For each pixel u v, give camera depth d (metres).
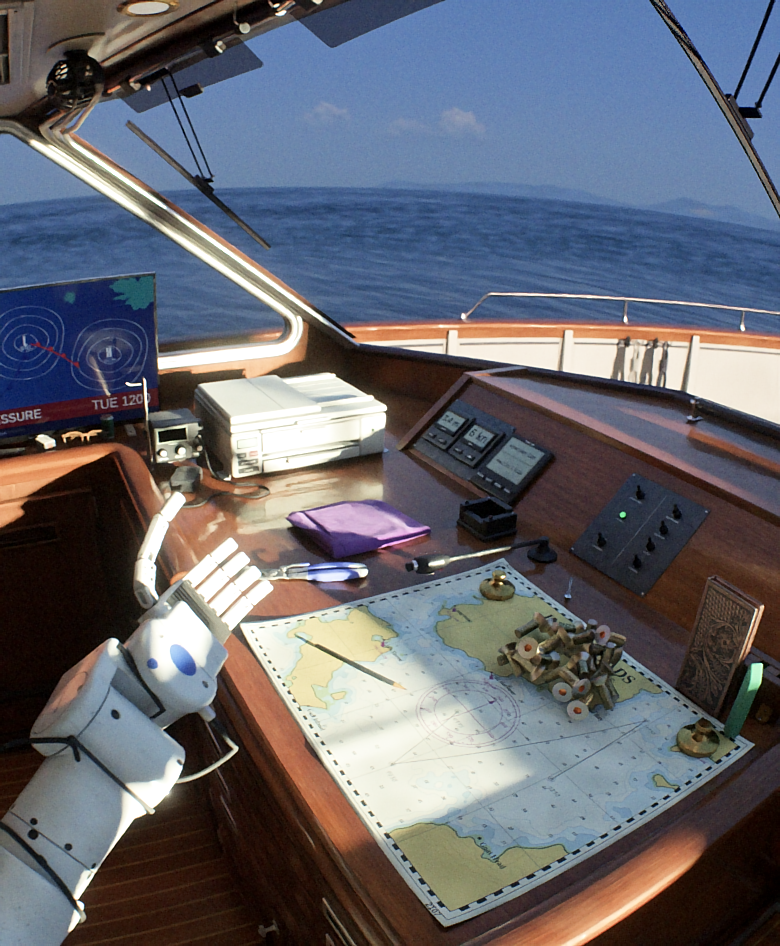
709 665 0.877
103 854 0.392
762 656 0.902
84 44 1.012
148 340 1.805
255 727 0.848
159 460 1.580
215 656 0.568
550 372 1.879
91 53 1.080
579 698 0.924
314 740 0.832
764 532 1.098
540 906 0.570
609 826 0.698
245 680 0.935
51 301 1.627
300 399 1.668
